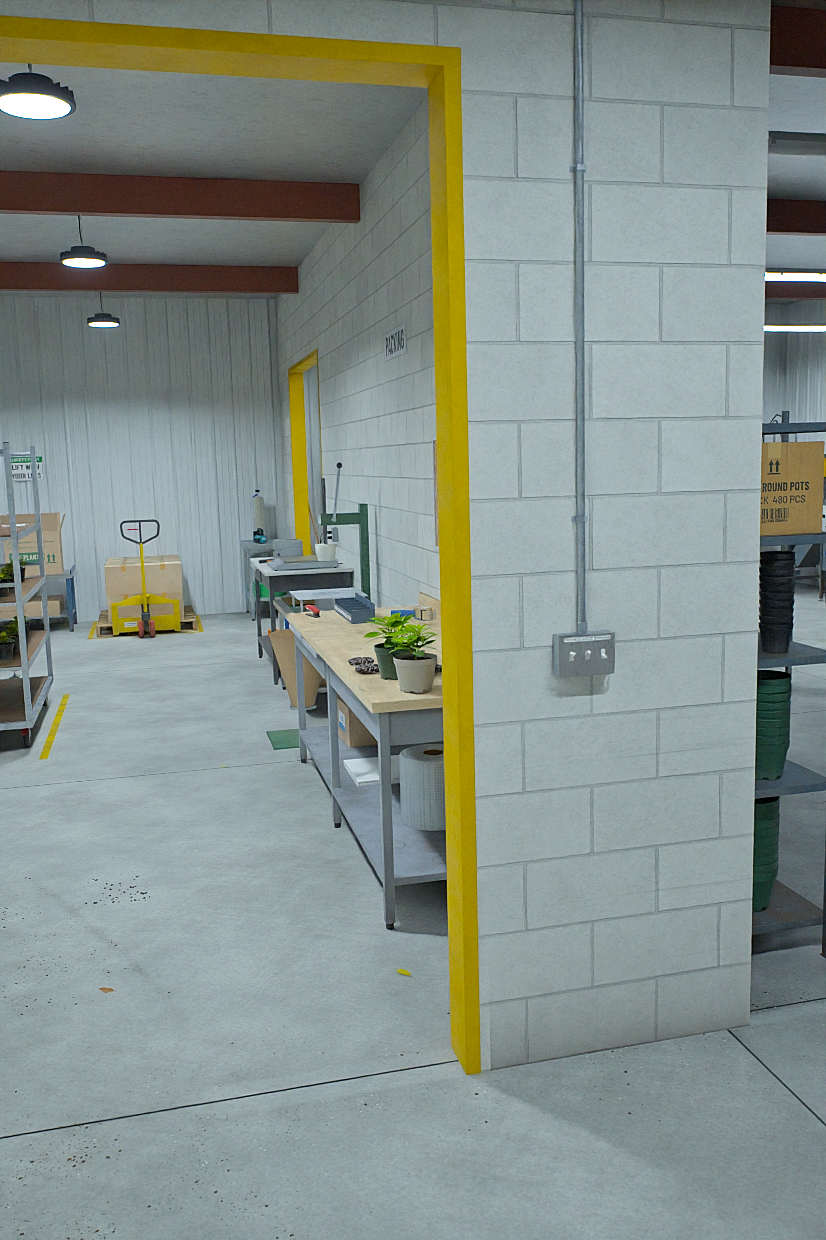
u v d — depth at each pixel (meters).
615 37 2.702
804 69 4.564
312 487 12.518
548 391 2.787
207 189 6.927
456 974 3.036
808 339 13.325
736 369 2.911
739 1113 2.794
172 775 5.985
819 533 3.470
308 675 6.545
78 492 11.883
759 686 3.541
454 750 2.905
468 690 2.842
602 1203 2.473
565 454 2.823
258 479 12.357
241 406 12.196
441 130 2.657
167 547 12.208
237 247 9.171
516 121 2.669
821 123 6.118
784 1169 2.572
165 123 5.799
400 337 6.355
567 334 2.778
